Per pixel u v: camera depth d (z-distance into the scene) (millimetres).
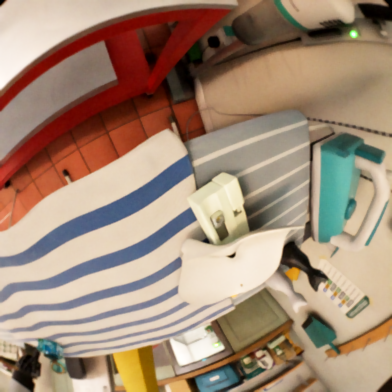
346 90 210
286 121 183
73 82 429
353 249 235
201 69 608
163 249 197
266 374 958
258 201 222
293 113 184
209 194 162
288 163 214
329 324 534
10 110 333
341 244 266
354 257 360
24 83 92
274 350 965
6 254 114
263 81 432
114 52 495
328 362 534
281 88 387
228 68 536
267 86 431
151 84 566
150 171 152
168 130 153
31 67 76
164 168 156
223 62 521
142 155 147
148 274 206
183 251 175
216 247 170
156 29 630
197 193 171
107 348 279
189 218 191
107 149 875
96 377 779
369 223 187
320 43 185
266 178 210
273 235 198
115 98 603
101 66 445
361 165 173
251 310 1202
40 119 431
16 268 128
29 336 183
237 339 1020
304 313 777
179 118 947
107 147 870
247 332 1050
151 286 220
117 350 291
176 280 232
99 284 188
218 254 186
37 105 398
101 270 180
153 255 196
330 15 66
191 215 191
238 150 178
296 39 226
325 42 172
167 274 218
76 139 777
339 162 191
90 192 140
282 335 933
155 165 152
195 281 230
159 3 86
